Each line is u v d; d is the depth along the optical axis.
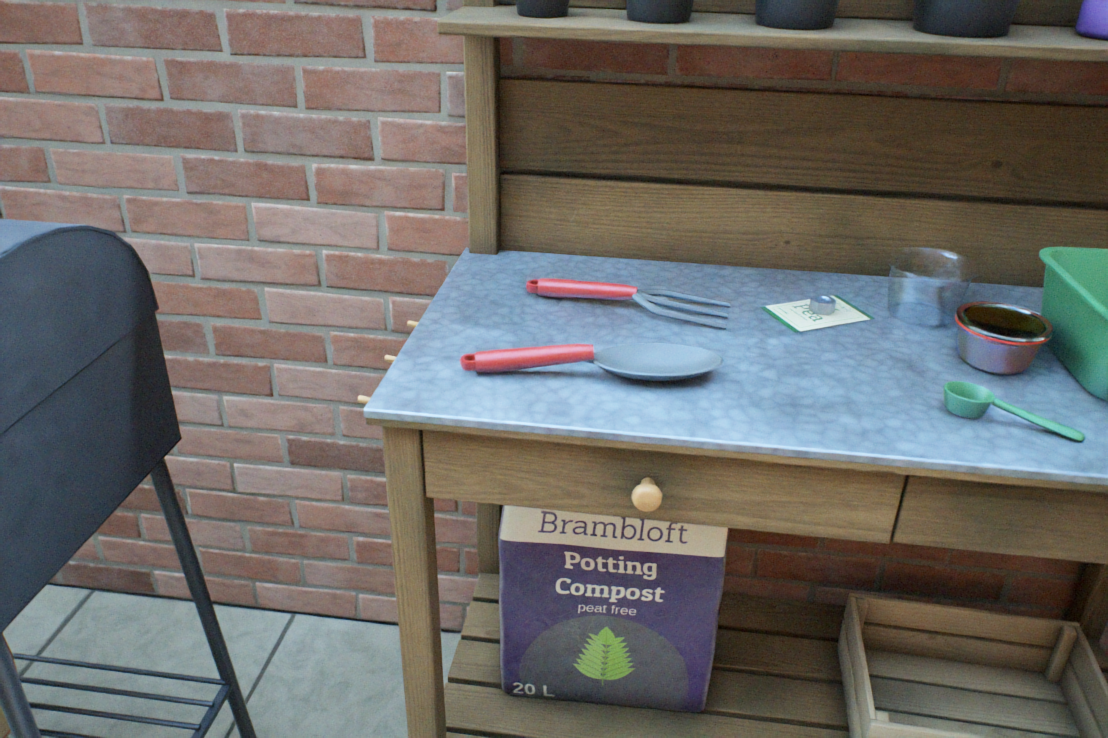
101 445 1.091
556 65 1.300
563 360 1.036
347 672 1.756
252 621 1.871
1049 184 1.250
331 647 1.812
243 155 1.432
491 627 1.571
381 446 1.662
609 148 1.310
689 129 1.281
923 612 1.477
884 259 1.332
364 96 1.359
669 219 1.347
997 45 1.030
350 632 1.849
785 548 1.649
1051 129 1.217
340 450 1.677
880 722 1.263
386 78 1.342
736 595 1.655
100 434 1.087
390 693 1.712
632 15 1.123
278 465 1.718
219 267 1.529
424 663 1.179
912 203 1.288
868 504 0.974
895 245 1.320
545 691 1.420
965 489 0.952
